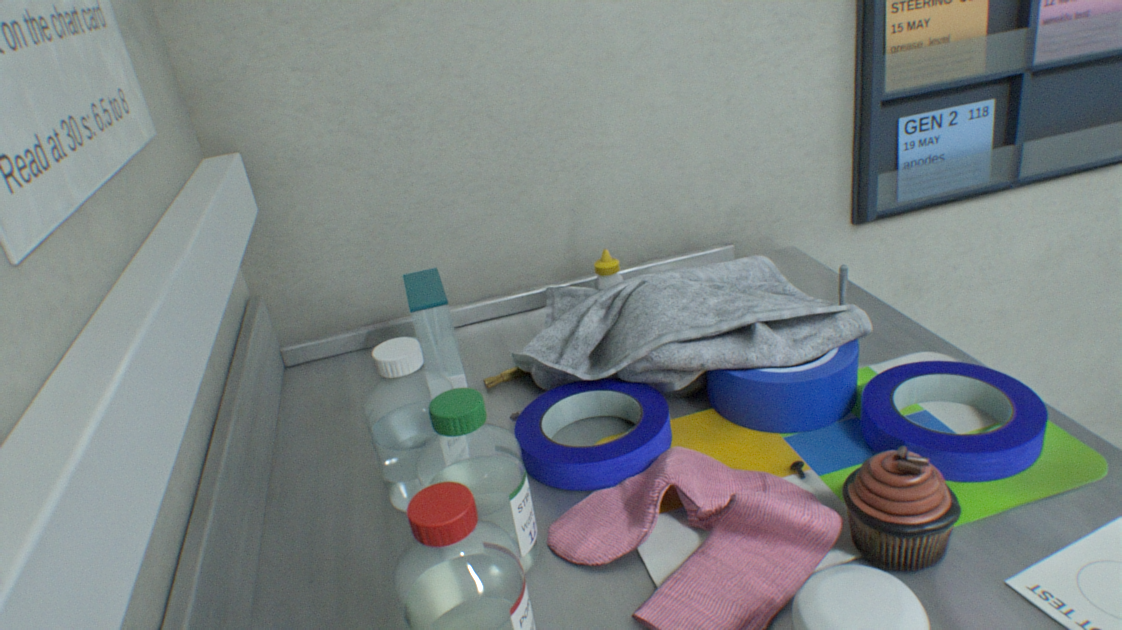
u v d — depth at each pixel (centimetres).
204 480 50.0
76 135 42.9
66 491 26.3
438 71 75.9
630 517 51.7
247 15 69.7
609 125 82.4
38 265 35.7
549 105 79.9
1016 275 105.2
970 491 50.8
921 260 100.1
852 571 38.6
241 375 62.7
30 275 34.7
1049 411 57.5
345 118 75.4
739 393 59.2
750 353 58.0
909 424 54.0
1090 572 43.7
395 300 84.1
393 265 82.5
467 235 83.2
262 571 53.4
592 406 64.4
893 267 99.4
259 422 64.1
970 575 45.0
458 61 76.0
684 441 59.8
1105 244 107.2
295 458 65.4
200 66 70.4
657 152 85.0
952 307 104.6
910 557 44.9
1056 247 105.1
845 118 89.2
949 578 45.0
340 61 73.2
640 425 58.2
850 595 37.2
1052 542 46.3
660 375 62.0
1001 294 105.9
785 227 92.9
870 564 46.8
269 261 79.0
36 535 23.9
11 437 29.4
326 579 51.9
